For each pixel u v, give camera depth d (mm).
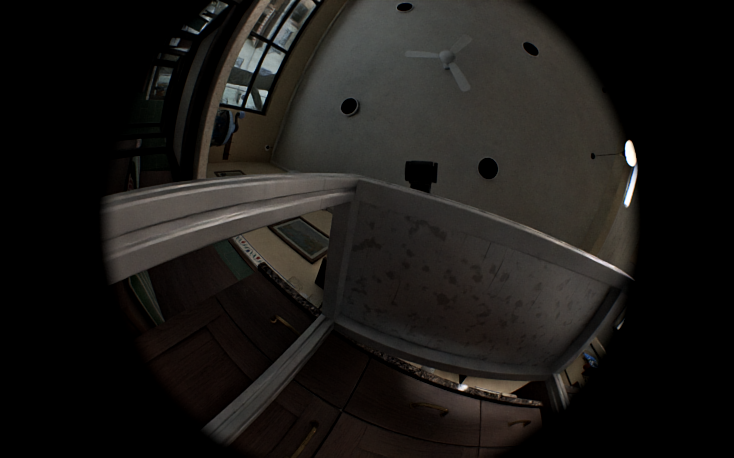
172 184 68
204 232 82
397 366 392
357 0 1624
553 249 184
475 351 309
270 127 2561
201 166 301
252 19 163
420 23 1516
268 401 171
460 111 1769
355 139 2359
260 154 2701
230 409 112
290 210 161
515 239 211
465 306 300
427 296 326
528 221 1721
